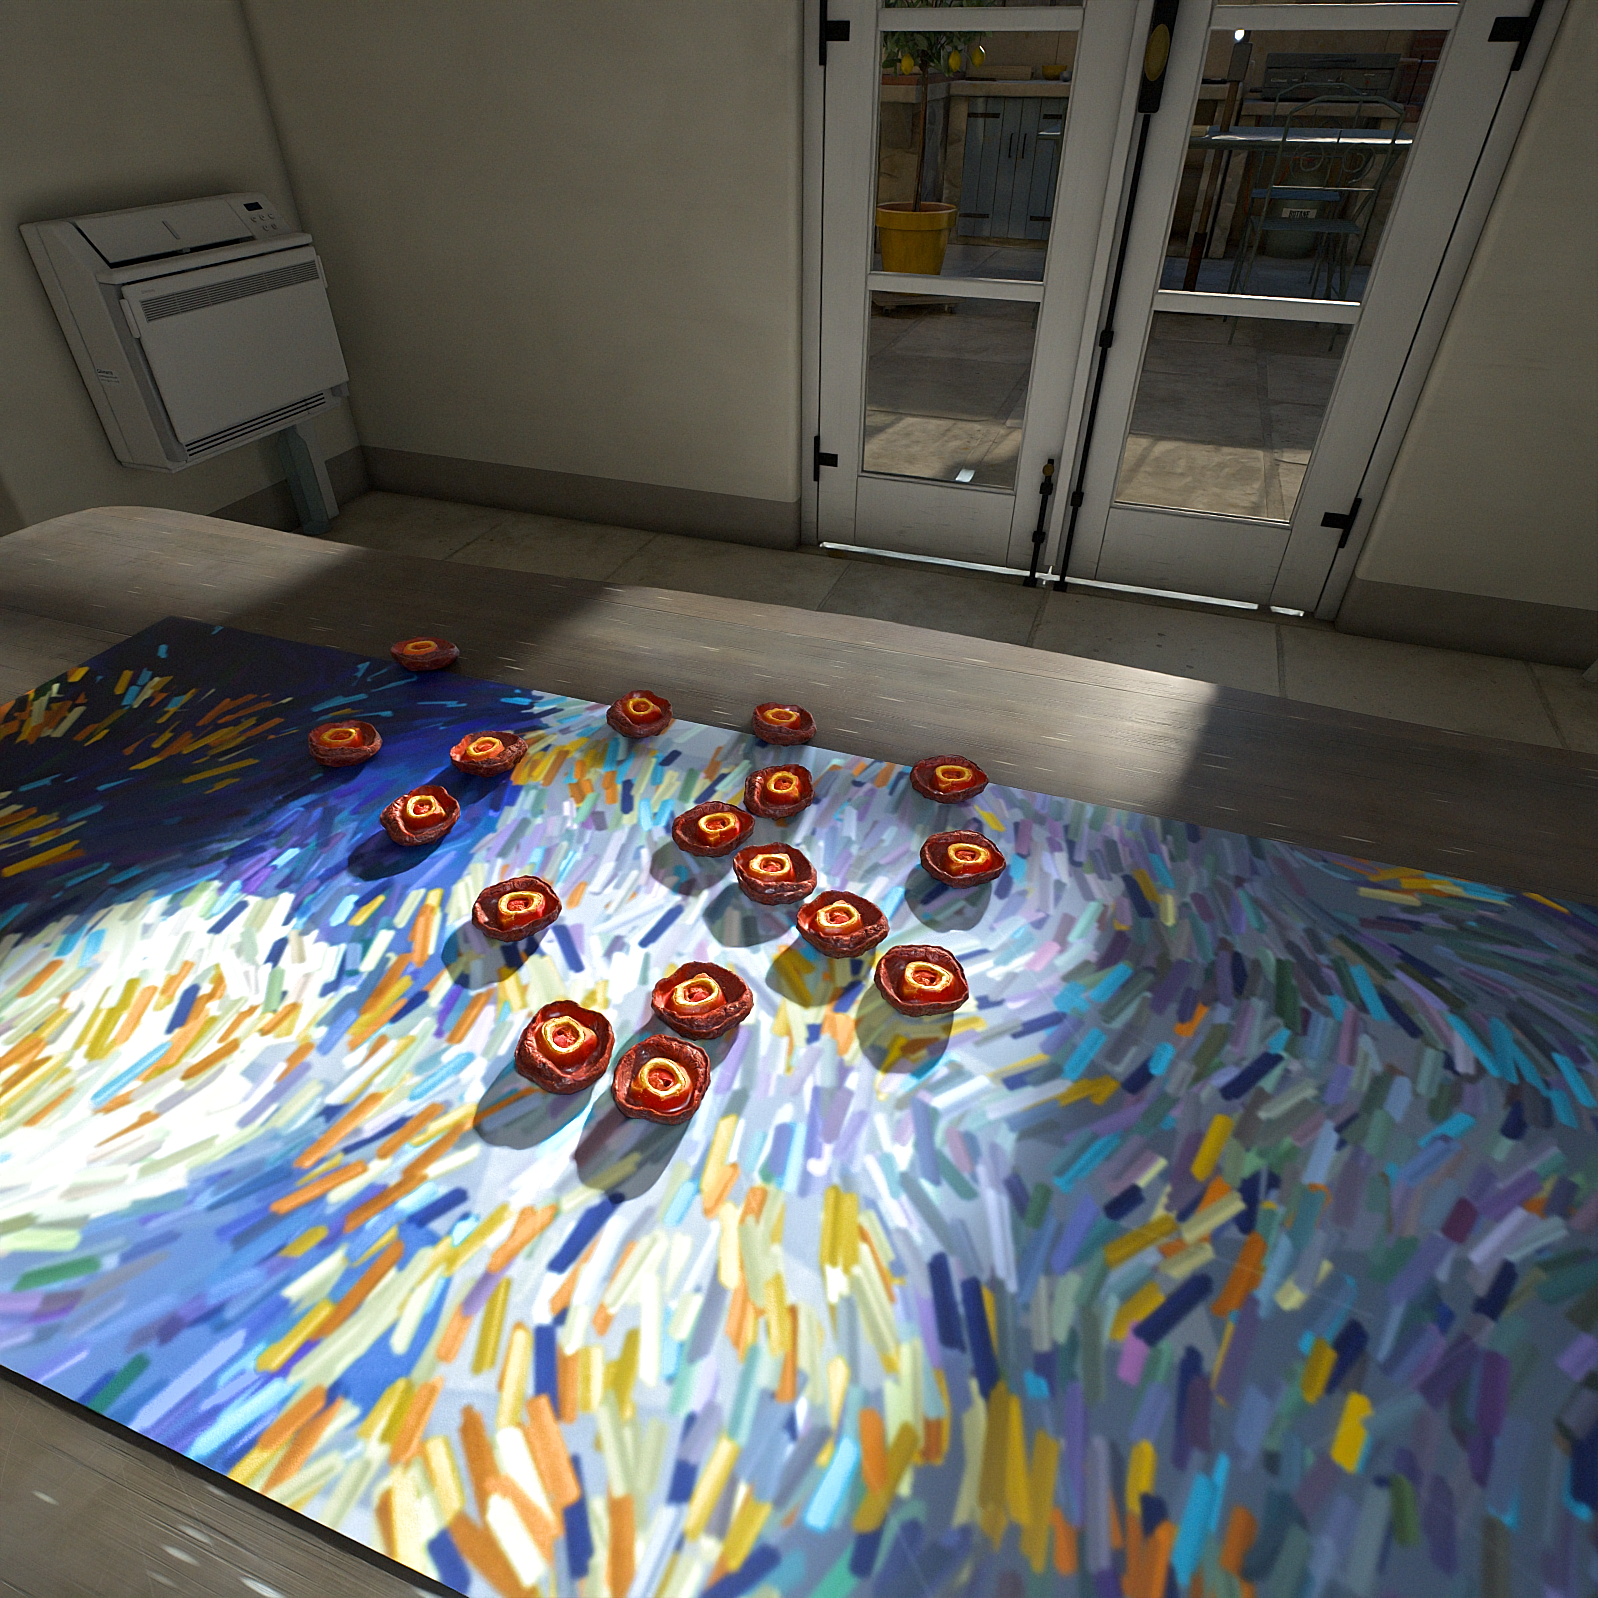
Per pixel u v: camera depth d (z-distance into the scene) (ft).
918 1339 0.970
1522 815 1.636
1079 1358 0.956
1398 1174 1.112
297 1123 1.163
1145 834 1.590
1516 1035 1.268
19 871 1.516
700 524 8.627
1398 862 1.542
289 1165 1.119
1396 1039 1.263
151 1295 1.003
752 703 1.911
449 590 2.305
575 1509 0.857
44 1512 0.858
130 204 6.906
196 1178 1.106
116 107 6.685
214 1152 1.132
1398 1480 0.875
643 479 8.559
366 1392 0.931
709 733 1.821
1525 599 6.767
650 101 6.808
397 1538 0.840
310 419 8.561
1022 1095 1.195
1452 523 6.648
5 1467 0.885
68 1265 1.027
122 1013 1.294
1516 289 5.823
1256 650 7.089
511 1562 0.827
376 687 1.950
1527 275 5.769
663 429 8.218
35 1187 1.097
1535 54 5.345
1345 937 1.407
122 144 6.771
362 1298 1.001
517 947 1.389
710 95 6.662
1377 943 1.397
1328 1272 1.023
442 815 1.580
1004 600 7.722
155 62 6.866
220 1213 1.073
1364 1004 1.309
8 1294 1.003
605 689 1.952
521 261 7.789
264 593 2.291
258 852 1.552
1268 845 1.568
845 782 1.701
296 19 7.293
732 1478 0.875
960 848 1.507
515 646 2.091
